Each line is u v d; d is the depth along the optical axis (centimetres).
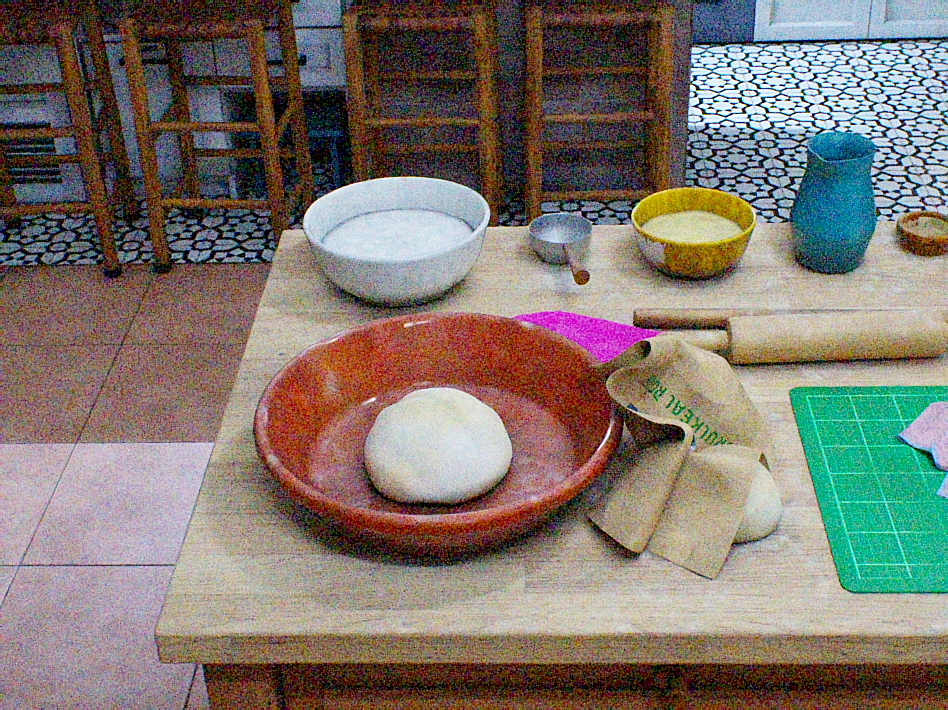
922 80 467.1
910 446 157.8
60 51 340.1
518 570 143.0
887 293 186.8
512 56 380.6
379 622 137.3
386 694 147.0
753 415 156.7
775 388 168.9
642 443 151.7
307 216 189.2
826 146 190.6
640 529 141.4
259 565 145.0
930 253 194.5
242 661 138.8
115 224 398.5
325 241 192.2
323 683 147.6
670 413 154.2
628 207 396.2
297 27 380.2
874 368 171.8
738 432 155.7
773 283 190.1
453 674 146.2
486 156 351.5
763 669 144.2
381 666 146.0
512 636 135.7
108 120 382.2
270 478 157.4
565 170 398.1
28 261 381.6
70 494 293.7
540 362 164.6
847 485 152.3
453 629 136.1
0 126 407.1
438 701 147.3
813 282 190.0
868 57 486.2
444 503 149.0
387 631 136.3
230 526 150.5
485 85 341.9
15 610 264.3
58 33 337.6
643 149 386.0
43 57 385.8
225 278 369.7
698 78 475.5
